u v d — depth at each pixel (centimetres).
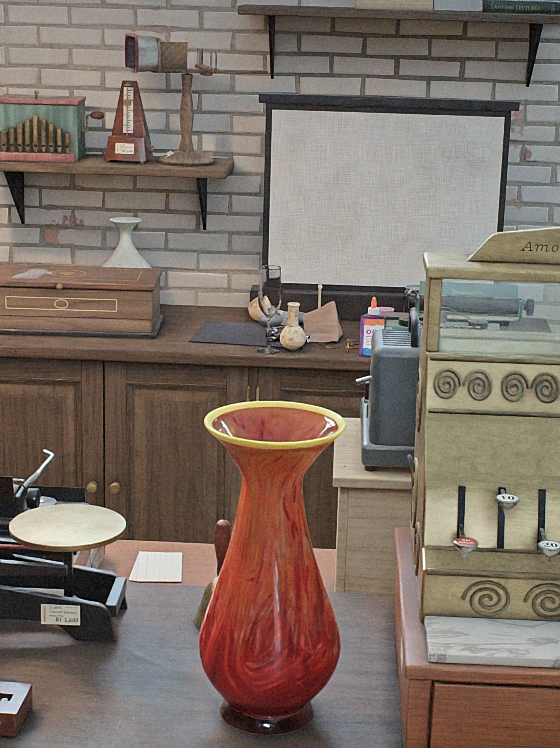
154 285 368.8
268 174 392.4
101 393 365.3
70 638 184.7
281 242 397.2
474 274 168.6
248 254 409.3
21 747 158.3
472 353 171.7
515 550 164.4
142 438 368.5
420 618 163.3
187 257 410.0
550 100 393.8
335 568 231.4
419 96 395.2
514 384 170.3
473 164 389.1
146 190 405.9
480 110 385.2
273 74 393.5
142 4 392.2
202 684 173.6
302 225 395.7
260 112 398.4
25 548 182.9
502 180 389.8
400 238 395.4
